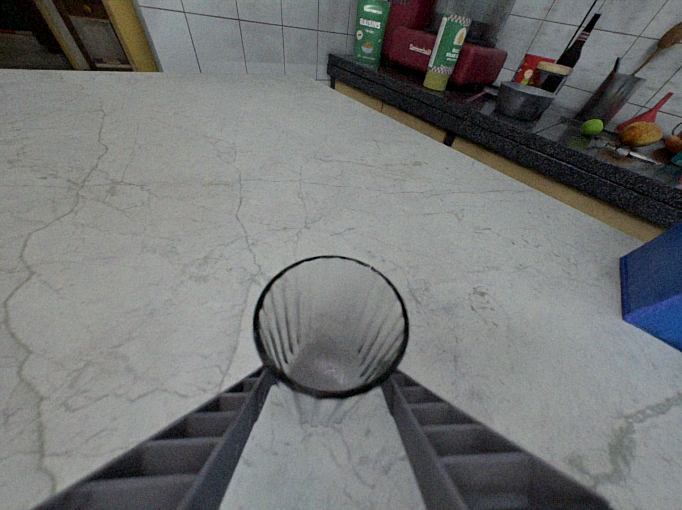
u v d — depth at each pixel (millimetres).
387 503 133
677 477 164
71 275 195
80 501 57
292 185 335
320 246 261
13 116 342
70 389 146
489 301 245
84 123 360
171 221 252
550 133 608
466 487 67
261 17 745
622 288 288
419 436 77
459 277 262
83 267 201
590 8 753
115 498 58
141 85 501
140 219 247
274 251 246
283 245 254
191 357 167
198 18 659
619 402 194
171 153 342
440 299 237
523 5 891
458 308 233
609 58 800
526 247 320
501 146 639
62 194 254
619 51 780
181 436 82
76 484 58
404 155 468
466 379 187
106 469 63
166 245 230
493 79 897
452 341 207
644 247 307
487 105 726
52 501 54
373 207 329
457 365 193
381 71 845
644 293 254
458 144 739
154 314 184
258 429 146
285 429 148
